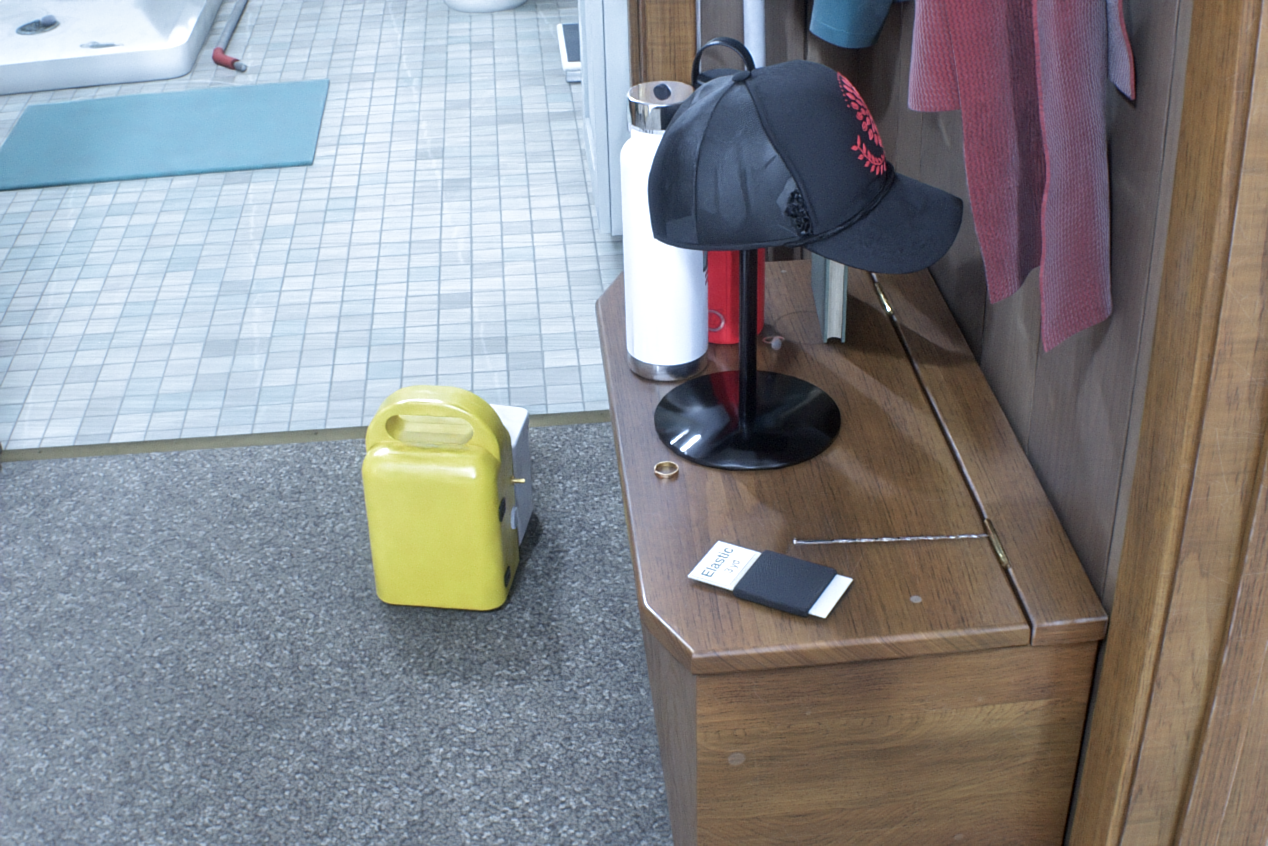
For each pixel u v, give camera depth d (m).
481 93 3.425
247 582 2.013
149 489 2.195
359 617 1.950
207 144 3.234
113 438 2.311
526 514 2.077
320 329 2.567
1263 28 0.886
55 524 2.129
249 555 2.061
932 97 1.127
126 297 2.688
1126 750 1.165
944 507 1.324
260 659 1.886
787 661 1.190
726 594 1.239
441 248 2.798
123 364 2.494
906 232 1.279
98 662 1.885
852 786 1.270
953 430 1.422
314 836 1.643
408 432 1.903
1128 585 1.131
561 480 2.186
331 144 3.217
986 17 1.085
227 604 1.976
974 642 1.196
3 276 2.776
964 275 1.562
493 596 1.928
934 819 1.297
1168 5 1.008
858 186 1.269
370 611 1.959
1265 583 1.075
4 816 1.665
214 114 3.376
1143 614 1.113
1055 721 1.254
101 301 2.678
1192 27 0.942
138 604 1.979
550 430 2.292
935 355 1.533
